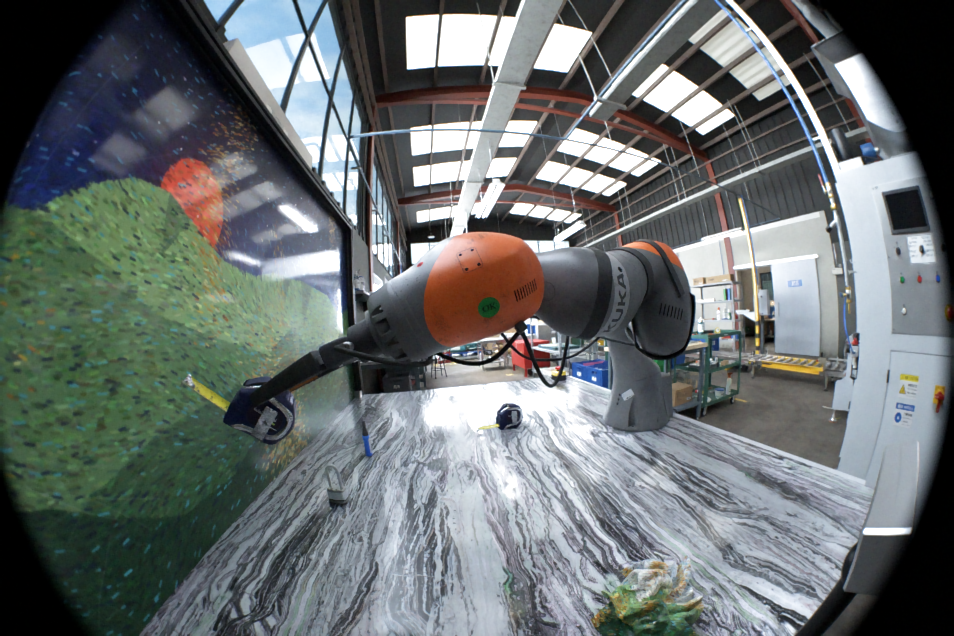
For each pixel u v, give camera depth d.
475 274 0.279
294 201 0.831
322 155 2.068
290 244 0.829
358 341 0.308
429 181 8.200
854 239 0.324
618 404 0.837
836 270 2.232
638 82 1.497
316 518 0.462
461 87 4.163
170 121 0.212
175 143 0.248
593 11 2.207
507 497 0.546
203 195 0.373
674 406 2.176
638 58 1.241
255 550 0.328
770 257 4.042
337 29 1.714
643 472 0.543
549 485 0.572
